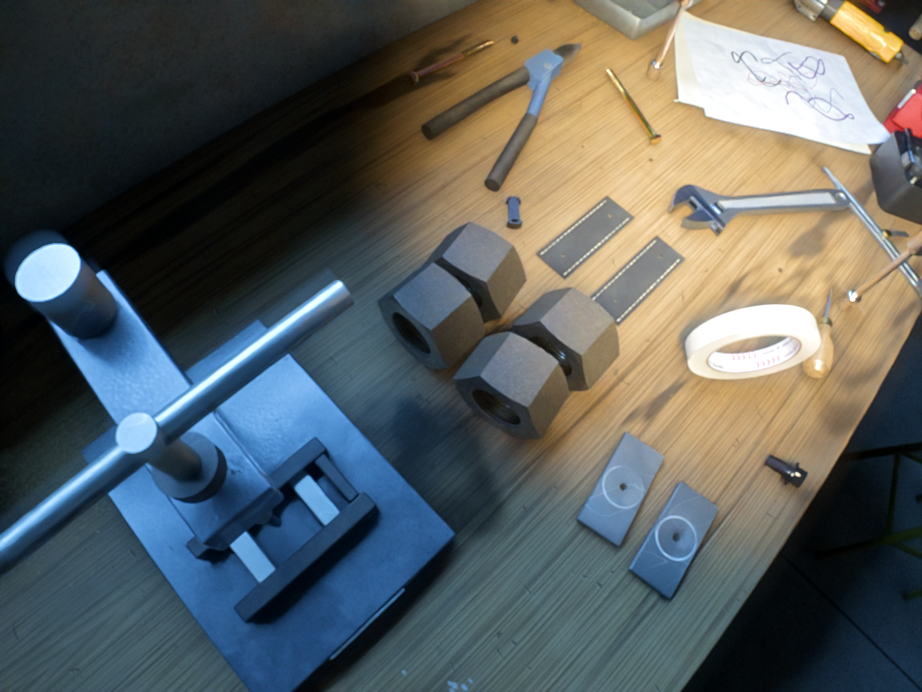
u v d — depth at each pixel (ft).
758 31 2.584
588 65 2.314
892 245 2.010
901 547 3.664
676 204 1.935
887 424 4.888
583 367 1.449
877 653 3.977
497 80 2.136
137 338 0.909
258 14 1.737
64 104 1.471
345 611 1.264
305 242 1.797
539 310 1.530
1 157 1.430
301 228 1.819
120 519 1.379
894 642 4.019
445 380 1.627
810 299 1.871
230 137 1.973
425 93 2.148
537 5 2.483
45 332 1.585
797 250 1.964
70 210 1.726
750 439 1.622
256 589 1.209
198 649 1.266
